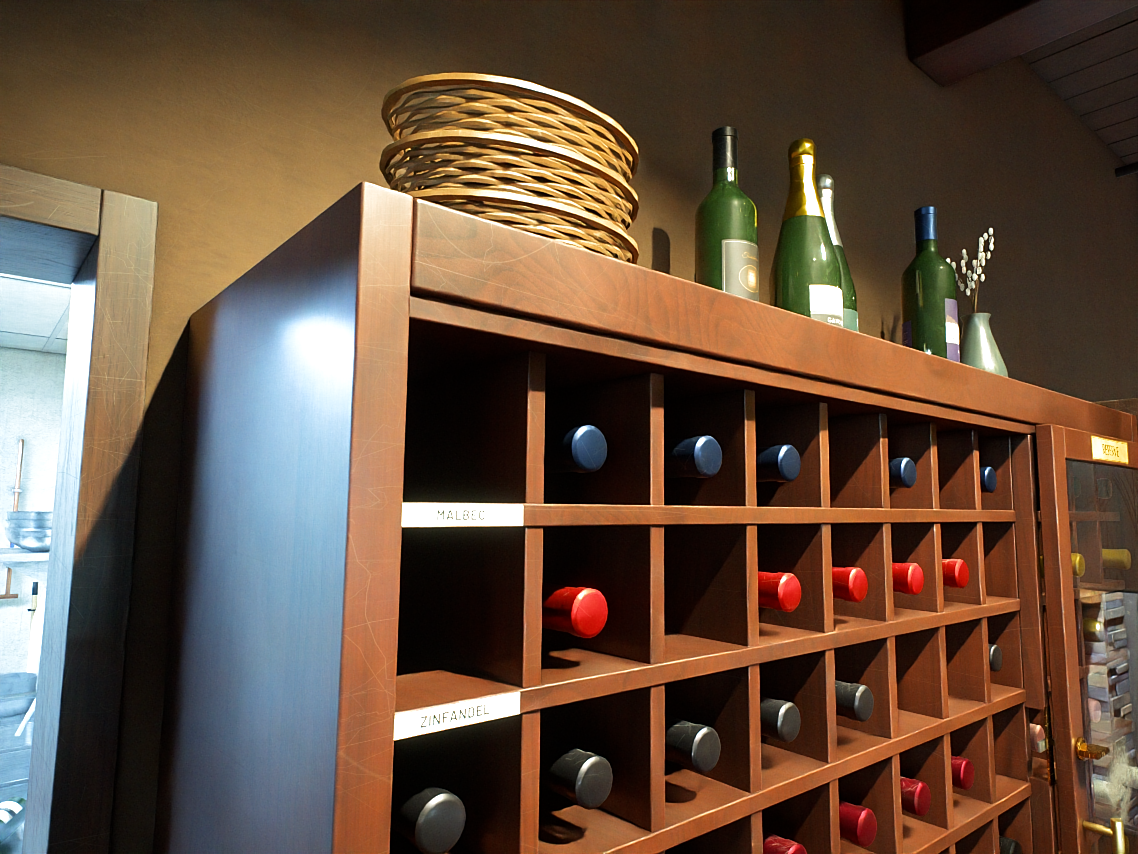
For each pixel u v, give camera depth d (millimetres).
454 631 494
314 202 707
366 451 353
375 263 363
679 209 1052
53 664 593
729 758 574
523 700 429
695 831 512
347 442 351
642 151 1011
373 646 348
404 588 553
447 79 553
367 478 352
